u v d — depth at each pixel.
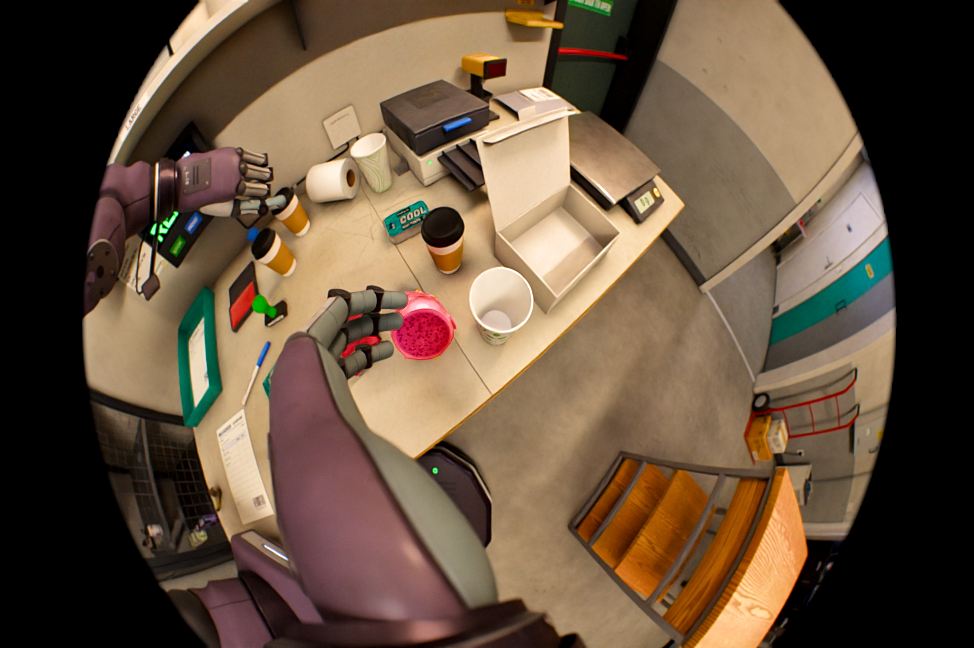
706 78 0.608
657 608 0.730
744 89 0.435
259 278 0.402
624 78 1.039
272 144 0.326
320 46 0.235
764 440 0.919
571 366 1.286
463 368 0.368
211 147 0.194
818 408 0.532
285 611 0.115
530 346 0.384
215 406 0.298
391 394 0.350
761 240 0.838
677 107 0.913
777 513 0.177
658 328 1.383
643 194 0.483
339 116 0.401
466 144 0.448
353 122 0.440
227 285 0.393
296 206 0.377
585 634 0.722
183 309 0.316
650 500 0.829
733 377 1.287
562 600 0.841
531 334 0.390
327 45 0.244
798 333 0.972
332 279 0.406
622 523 0.800
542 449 1.144
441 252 0.340
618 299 1.431
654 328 1.382
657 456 1.125
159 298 0.215
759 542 0.165
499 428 1.172
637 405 1.224
